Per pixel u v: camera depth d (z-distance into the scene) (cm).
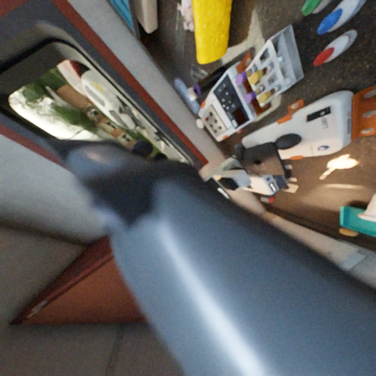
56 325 33.0
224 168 36.4
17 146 36.8
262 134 33.7
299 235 56.4
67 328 33.9
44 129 42.2
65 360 29.6
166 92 43.1
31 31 29.8
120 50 35.5
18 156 37.8
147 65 38.7
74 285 28.0
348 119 20.6
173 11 26.4
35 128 38.4
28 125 37.6
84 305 31.1
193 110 46.6
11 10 27.5
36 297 34.3
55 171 42.2
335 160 29.7
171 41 32.5
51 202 45.6
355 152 25.6
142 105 41.8
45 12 28.7
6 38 28.6
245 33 21.7
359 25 14.6
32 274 38.1
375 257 42.8
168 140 52.4
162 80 41.4
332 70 18.7
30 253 42.0
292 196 56.4
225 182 26.7
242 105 30.1
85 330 35.8
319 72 19.7
